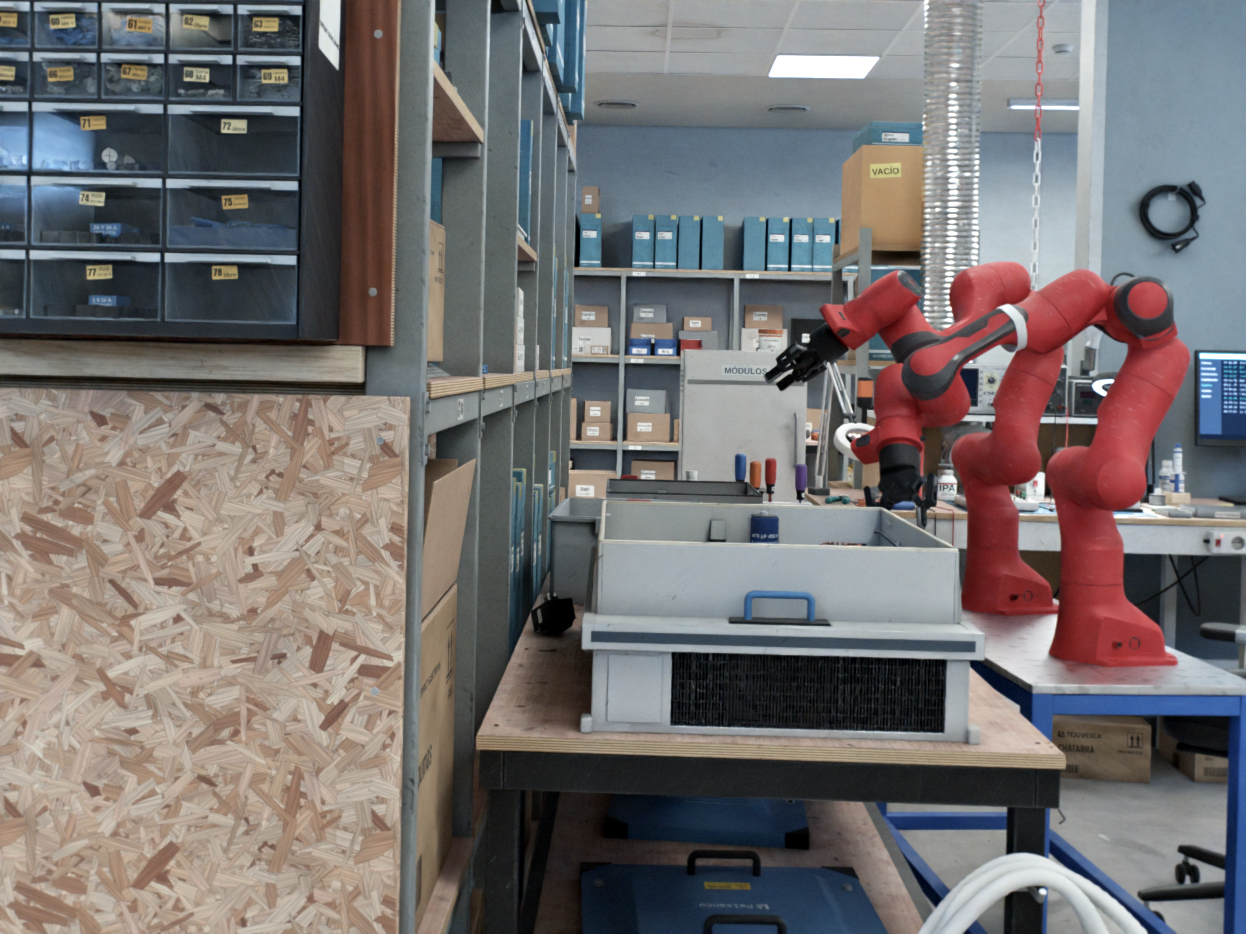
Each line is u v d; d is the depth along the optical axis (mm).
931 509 4199
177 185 1296
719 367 4397
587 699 1970
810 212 10486
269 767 1460
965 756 1746
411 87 1461
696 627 1780
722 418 4399
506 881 1800
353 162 1446
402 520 1452
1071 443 4834
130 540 1463
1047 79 8515
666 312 10372
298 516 1456
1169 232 4839
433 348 1731
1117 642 2592
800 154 10483
